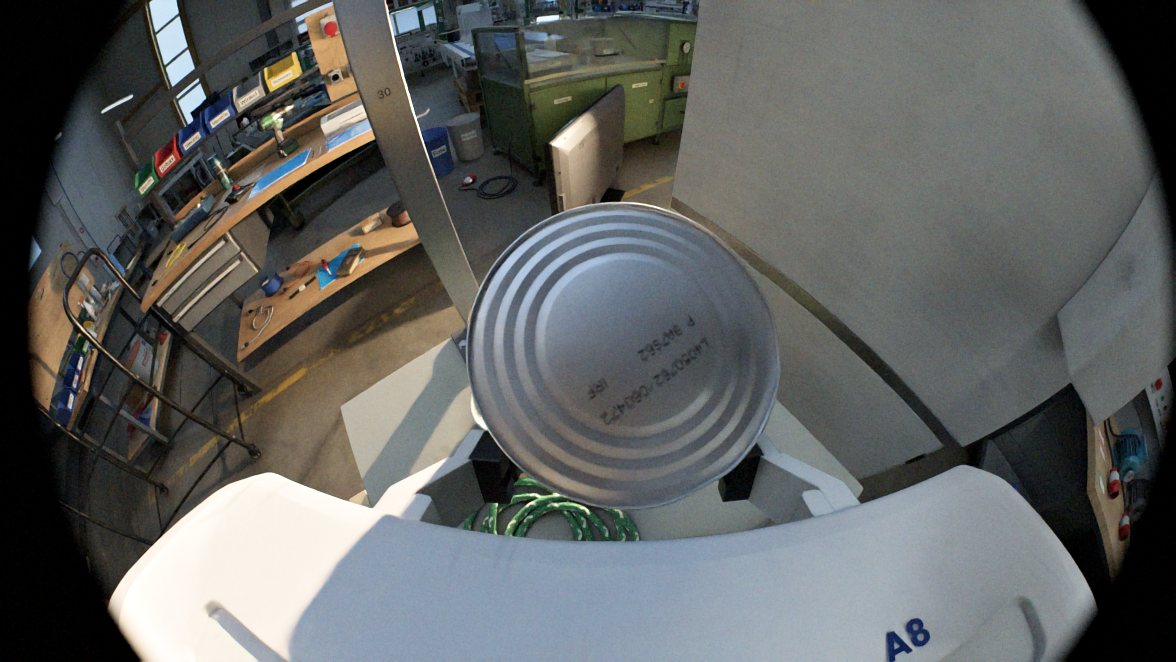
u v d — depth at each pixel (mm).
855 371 459
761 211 478
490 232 1874
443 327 1467
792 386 610
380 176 2433
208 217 728
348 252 1438
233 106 640
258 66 3020
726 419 69
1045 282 143
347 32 137
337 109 1151
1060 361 135
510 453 63
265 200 776
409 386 444
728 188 507
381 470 365
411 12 5626
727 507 352
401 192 263
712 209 562
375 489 348
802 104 324
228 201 747
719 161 490
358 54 155
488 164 2403
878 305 376
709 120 457
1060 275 122
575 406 67
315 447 1067
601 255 81
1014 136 123
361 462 368
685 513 350
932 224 260
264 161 993
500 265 77
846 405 504
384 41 161
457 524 77
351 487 992
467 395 440
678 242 84
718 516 346
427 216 299
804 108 325
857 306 409
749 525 336
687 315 77
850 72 248
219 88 3217
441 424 413
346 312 1517
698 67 409
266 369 1272
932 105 191
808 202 400
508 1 7059
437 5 4196
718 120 444
